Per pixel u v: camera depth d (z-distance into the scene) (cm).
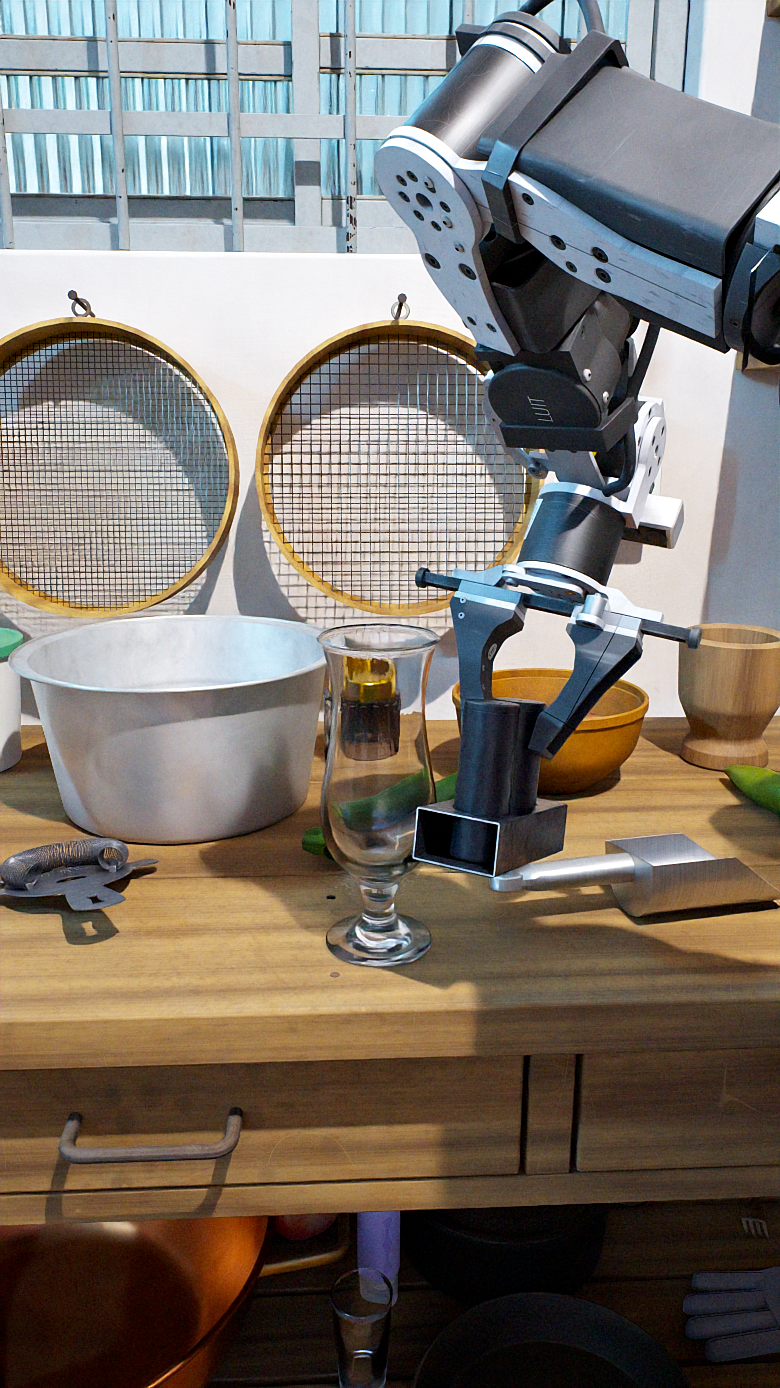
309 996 61.5
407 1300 107.3
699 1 102.1
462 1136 66.7
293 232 108.2
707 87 102.4
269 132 103.2
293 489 110.6
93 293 104.3
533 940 68.0
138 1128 65.2
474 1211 105.6
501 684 102.8
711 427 111.3
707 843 83.3
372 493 106.8
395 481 111.0
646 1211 119.3
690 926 70.0
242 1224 107.3
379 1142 66.5
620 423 56.4
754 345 39.9
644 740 109.0
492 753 57.4
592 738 87.8
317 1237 115.4
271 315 105.8
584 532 60.1
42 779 97.0
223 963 65.1
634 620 59.3
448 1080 65.5
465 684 61.7
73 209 110.3
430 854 59.3
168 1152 61.3
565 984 62.9
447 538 113.0
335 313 106.1
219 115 102.6
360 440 109.7
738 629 103.8
